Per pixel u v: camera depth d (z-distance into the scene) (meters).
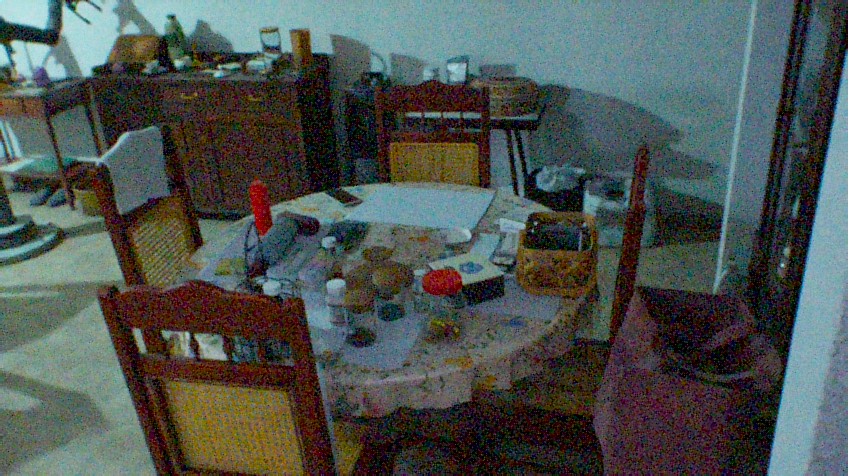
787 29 2.517
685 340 1.748
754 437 2.543
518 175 4.197
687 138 3.844
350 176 4.160
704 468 1.396
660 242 3.883
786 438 1.107
